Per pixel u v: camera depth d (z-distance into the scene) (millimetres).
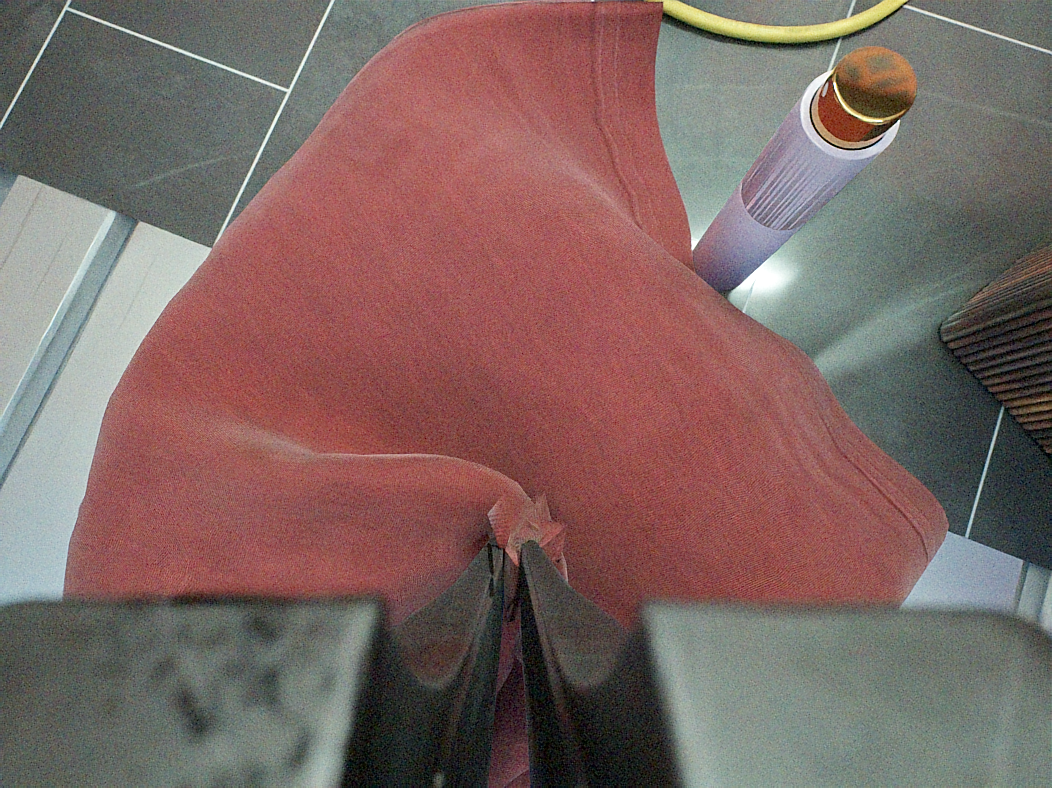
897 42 230
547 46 206
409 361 170
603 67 214
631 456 147
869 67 124
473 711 75
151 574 147
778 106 227
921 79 228
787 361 179
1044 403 194
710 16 227
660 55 230
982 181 222
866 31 231
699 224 220
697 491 143
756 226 169
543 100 206
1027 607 208
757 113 226
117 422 153
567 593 99
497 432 162
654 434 148
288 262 172
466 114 186
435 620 86
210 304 170
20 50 232
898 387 211
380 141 179
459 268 164
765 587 142
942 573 203
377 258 169
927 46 230
